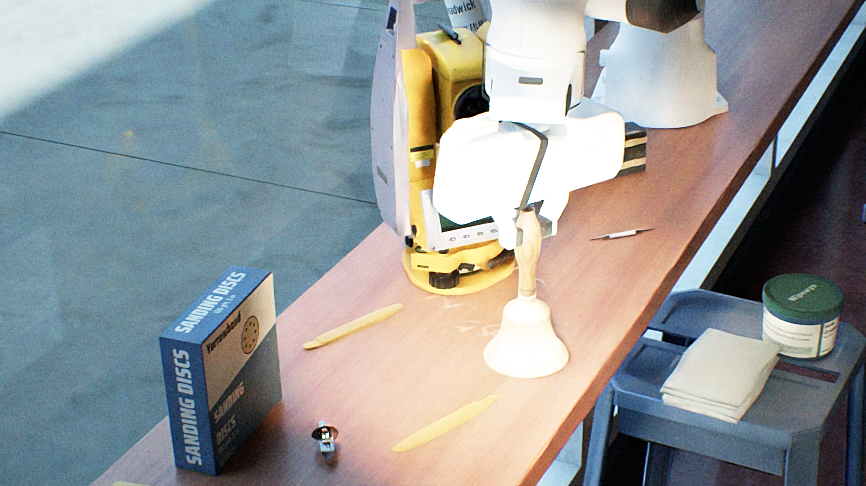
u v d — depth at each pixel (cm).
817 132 436.6
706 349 200.9
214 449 129.1
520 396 140.7
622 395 198.4
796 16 236.3
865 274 382.2
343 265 164.5
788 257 391.4
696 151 189.7
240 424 133.3
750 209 372.8
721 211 179.2
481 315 154.2
